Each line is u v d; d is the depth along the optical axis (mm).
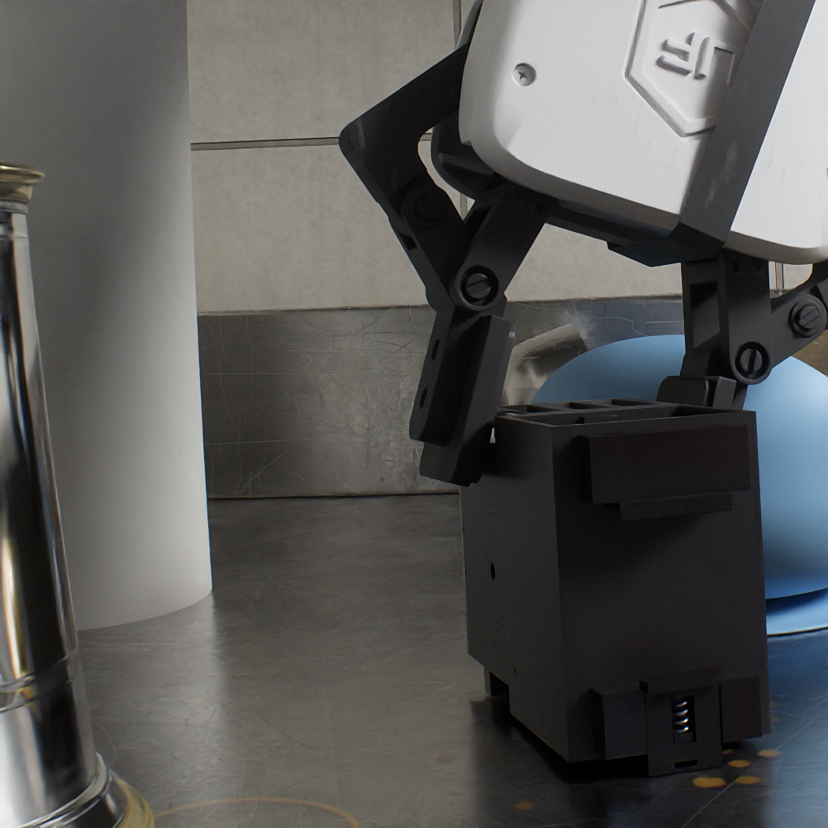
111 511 473
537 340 632
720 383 388
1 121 465
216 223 773
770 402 430
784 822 282
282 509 709
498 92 368
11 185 273
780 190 387
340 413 746
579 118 372
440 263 377
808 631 435
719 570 331
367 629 461
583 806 297
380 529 646
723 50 387
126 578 474
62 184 472
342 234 773
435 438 373
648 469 320
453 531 636
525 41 371
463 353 376
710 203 379
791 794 298
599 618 322
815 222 390
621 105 376
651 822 286
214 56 779
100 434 473
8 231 273
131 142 492
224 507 718
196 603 502
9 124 466
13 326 270
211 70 778
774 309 407
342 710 372
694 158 380
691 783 308
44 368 464
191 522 505
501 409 396
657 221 378
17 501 263
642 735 314
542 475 331
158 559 486
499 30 372
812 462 430
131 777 318
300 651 434
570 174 369
